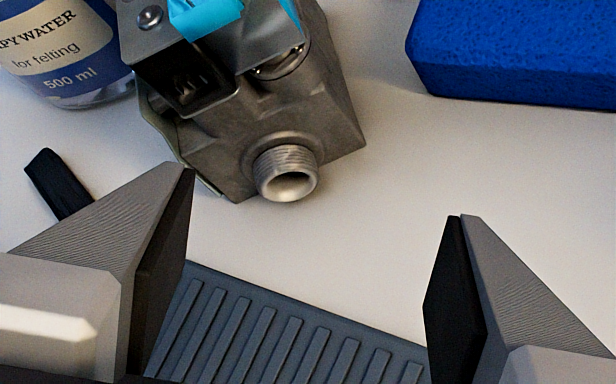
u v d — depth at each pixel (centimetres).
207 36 27.3
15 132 45.0
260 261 33.8
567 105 30.5
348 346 29.4
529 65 29.2
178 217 11.8
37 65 39.5
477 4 31.1
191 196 12.9
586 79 28.5
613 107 29.5
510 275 11.2
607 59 27.6
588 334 10.0
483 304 10.7
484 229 12.6
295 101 31.0
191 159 32.5
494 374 9.6
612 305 26.9
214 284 33.5
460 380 10.5
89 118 42.9
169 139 32.1
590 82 28.6
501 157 31.2
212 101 29.6
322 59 30.8
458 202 31.1
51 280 8.4
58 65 39.4
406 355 28.5
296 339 30.7
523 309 10.3
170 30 26.9
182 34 25.5
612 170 29.1
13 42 37.9
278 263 33.4
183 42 26.8
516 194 30.2
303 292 32.2
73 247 9.8
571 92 29.6
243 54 28.3
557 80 29.2
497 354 9.6
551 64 28.7
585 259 28.0
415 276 30.4
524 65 29.3
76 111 43.6
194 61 27.6
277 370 30.2
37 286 8.3
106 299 8.4
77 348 7.9
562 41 28.7
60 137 43.2
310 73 30.3
